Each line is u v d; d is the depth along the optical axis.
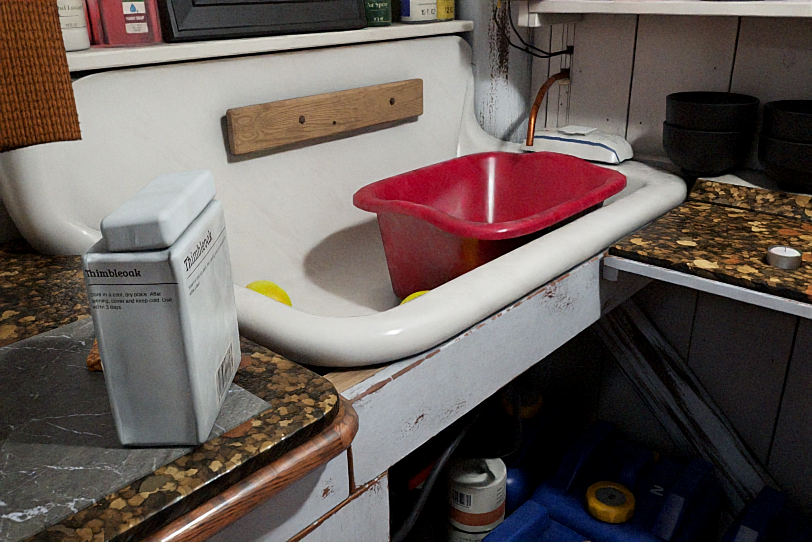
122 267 0.465
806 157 1.024
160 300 0.476
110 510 0.464
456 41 1.402
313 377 0.616
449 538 1.294
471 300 0.755
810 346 1.238
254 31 1.055
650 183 1.146
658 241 0.964
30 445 0.527
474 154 1.276
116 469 0.500
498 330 0.807
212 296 0.530
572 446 1.358
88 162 0.901
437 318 0.717
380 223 1.063
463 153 1.439
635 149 1.348
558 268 0.874
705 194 1.139
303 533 0.635
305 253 1.202
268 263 1.147
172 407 0.508
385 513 0.726
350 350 0.677
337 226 1.248
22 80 0.585
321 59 1.160
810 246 0.937
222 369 0.558
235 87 1.051
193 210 0.510
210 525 0.486
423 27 1.294
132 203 0.487
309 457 0.548
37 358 0.651
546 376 1.660
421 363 0.708
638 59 1.293
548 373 1.655
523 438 1.402
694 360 1.395
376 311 1.086
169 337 0.486
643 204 1.052
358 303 1.113
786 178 1.062
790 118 1.023
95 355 0.625
